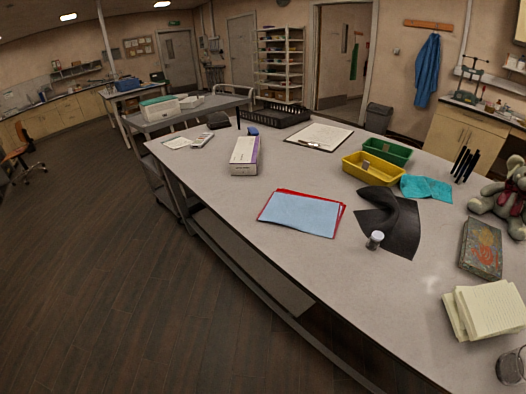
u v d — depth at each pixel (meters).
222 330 0.985
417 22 1.754
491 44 1.304
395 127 2.787
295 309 0.868
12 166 2.675
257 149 0.791
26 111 3.295
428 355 0.259
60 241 1.486
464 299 0.281
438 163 0.777
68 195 2.029
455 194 0.609
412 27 1.848
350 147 0.899
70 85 4.022
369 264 0.439
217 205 0.629
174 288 1.193
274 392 0.715
